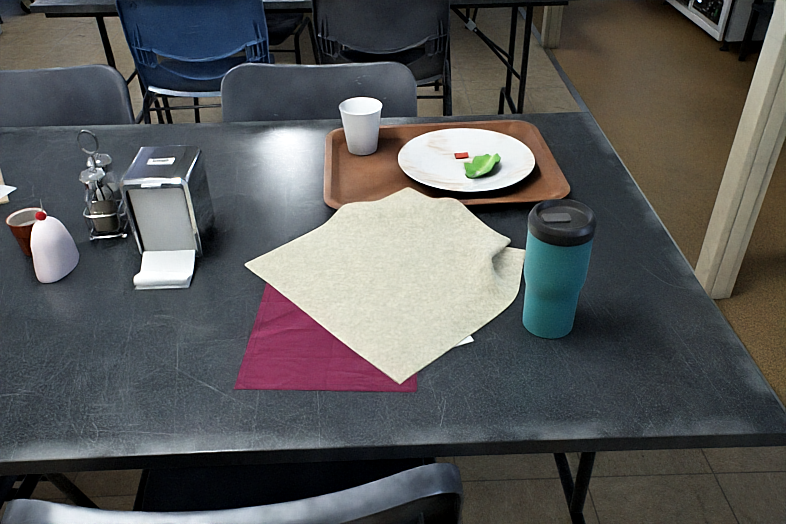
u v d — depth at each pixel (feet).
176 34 7.227
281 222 3.829
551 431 2.597
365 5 7.192
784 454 5.483
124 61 13.131
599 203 3.936
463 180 4.122
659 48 13.220
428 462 3.699
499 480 5.315
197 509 3.455
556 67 12.491
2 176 4.314
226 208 3.961
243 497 3.522
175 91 7.850
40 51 13.641
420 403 2.721
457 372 2.857
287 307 3.214
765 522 5.002
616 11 15.220
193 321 3.151
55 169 4.381
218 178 4.254
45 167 4.405
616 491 5.223
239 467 3.649
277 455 2.569
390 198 3.990
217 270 3.470
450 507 2.534
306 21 10.258
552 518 5.044
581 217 2.789
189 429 2.635
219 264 3.512
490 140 4.488
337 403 2.729
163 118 10.966
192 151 3.497
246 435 2.606
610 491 5.223
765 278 7.330
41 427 2.659
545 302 2.902
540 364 2.888
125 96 5.115
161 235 3.456
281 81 5.140
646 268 3.424
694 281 3.332
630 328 3.063
